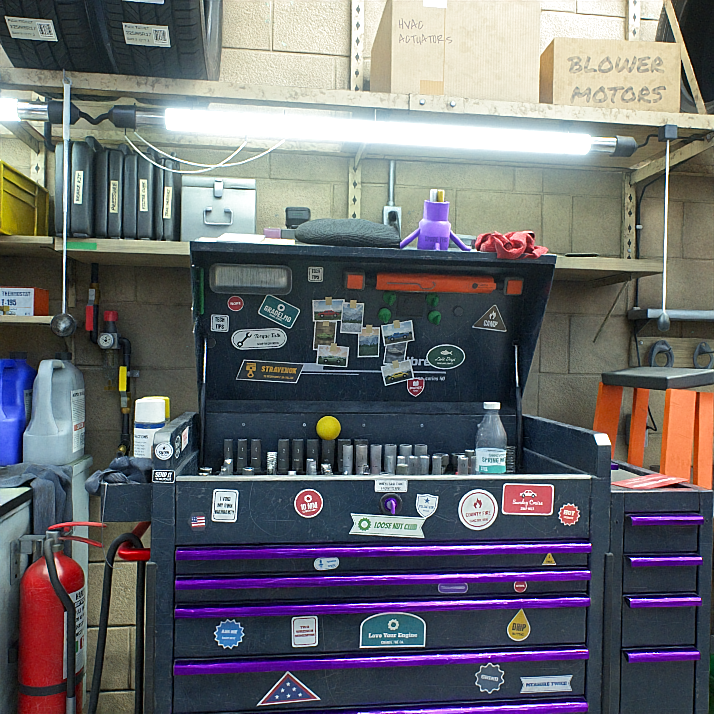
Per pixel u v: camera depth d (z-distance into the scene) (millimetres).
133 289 2054
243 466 1626
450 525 1314
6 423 1780
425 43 1705
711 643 2142
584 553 1350
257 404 1736
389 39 1726
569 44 1786
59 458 1801
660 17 2170
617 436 2255
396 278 1637
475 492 1319
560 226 2221
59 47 1520
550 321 2220
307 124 1658
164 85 1612
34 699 1383
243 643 1268
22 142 2009
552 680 1345
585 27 2223
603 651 1351
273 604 1263
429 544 1303
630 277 1968
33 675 1383
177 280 2070
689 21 2206
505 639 1332
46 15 1459
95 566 2049
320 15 2114
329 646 1288
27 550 1426
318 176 2120
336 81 2123
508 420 1766
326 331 1717
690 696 1404
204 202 1827
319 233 1503
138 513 1287
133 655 2066
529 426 1710
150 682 1239
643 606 1363
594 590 1351
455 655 1298
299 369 1745
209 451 1671
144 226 1776
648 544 1388
